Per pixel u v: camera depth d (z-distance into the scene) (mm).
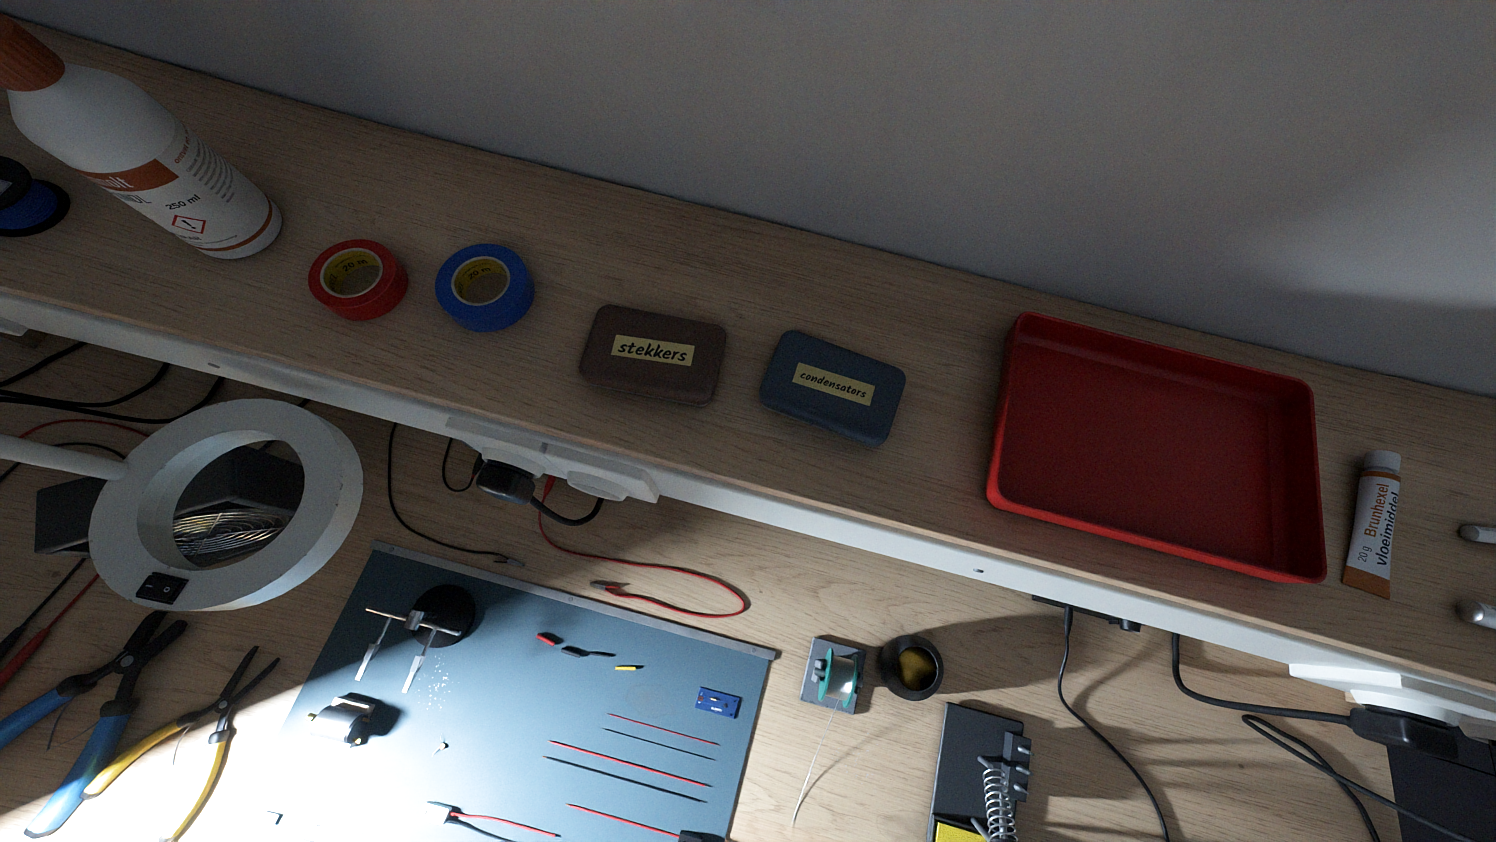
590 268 472
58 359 761
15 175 442
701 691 668
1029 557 414
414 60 440
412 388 430
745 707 666
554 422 428
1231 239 400
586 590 701
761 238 491
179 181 395
